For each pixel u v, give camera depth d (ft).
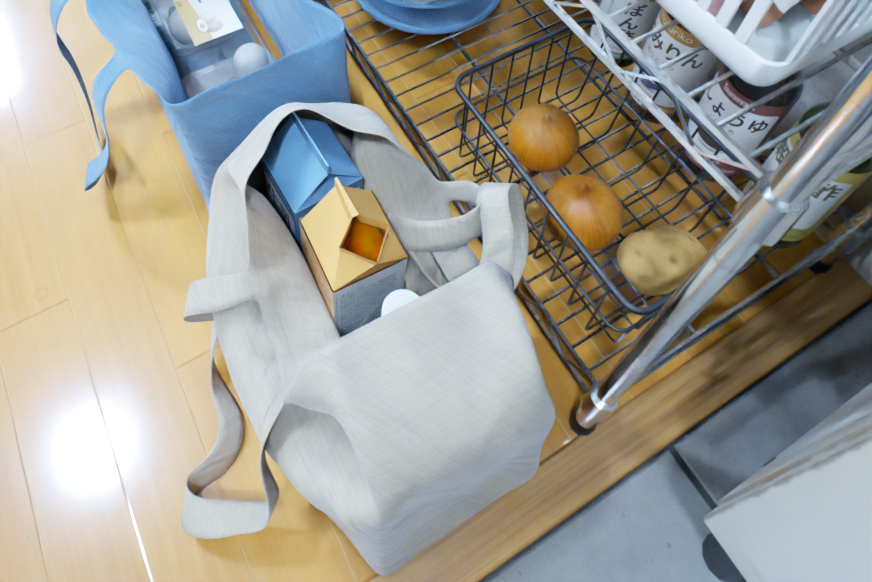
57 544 2.151
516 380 1.839
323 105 2.299
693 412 2.364
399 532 1.930
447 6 2.903
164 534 2.166
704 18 1.431
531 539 2.148
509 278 2.115
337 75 2.459
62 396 2.409
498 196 2.151
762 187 1.268
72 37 3.397
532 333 2.536
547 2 1.676
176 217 2.817
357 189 2.163
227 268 2.237
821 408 2.383
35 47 3.359
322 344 2.103
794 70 1.391
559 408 2.384
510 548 2.133
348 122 2.191
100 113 2.465
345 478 1.846
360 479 1.828
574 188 2.325
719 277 1.458
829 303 2.588
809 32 1.284
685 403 2.381
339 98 2.545
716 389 2.408
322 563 2.121
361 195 2.151
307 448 1.954
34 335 2.534
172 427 2.349
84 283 2.651
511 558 2.133
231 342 2.153
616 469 2.261
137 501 2.220
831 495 1.334
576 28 1.618
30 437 2.332
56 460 2.290
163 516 2.195
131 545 2.149
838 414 1.783
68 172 2.943
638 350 1.821
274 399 2.005
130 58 2.436
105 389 2.422
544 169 2.521
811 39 1.311
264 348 2.147
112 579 2.098
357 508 1.781
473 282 1.966
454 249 2.416
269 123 2.137
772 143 1.327
